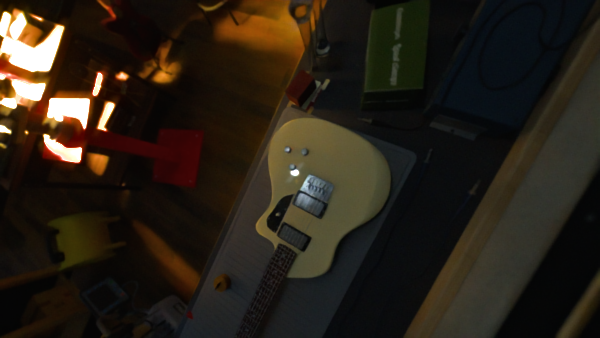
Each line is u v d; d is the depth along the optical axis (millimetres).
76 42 1094
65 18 2277
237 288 605
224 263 623
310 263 499
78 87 1189
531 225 341
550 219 316
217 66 1647
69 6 2264
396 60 417
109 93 1572
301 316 542
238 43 1597
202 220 1613
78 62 1144
